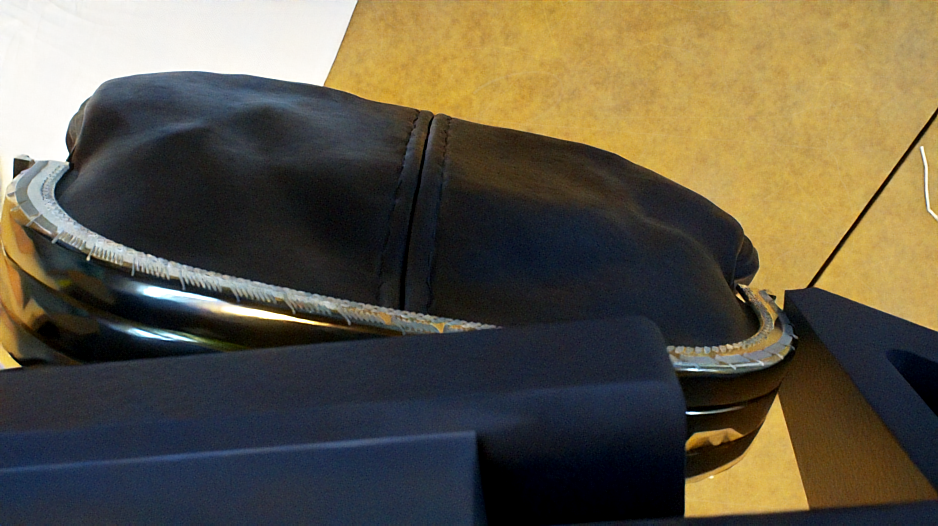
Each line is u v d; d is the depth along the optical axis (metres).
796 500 0.267
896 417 0.075
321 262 0.081
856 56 0.262
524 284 0.087
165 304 0.068
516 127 0.264
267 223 0.084
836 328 0.091
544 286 0.087
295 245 0.082
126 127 0.098
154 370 0.050
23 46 0.264
